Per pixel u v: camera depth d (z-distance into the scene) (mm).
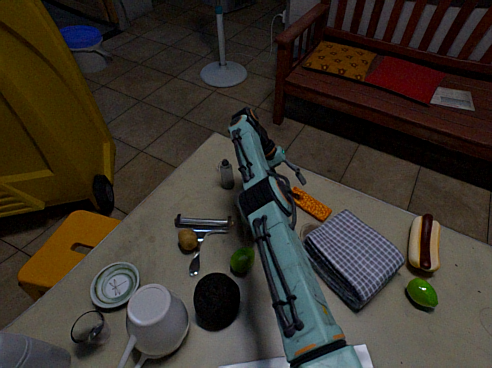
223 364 550
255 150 506
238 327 592
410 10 1910
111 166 1761
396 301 632
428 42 1916
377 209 785
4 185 1288
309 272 349
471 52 1849
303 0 2193
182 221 732
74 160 1325
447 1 1753
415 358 566
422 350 574
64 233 1045
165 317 477
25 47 1148
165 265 672
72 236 1038
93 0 2910
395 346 576
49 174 1319
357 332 591
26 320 599
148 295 496
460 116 1661
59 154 1251
